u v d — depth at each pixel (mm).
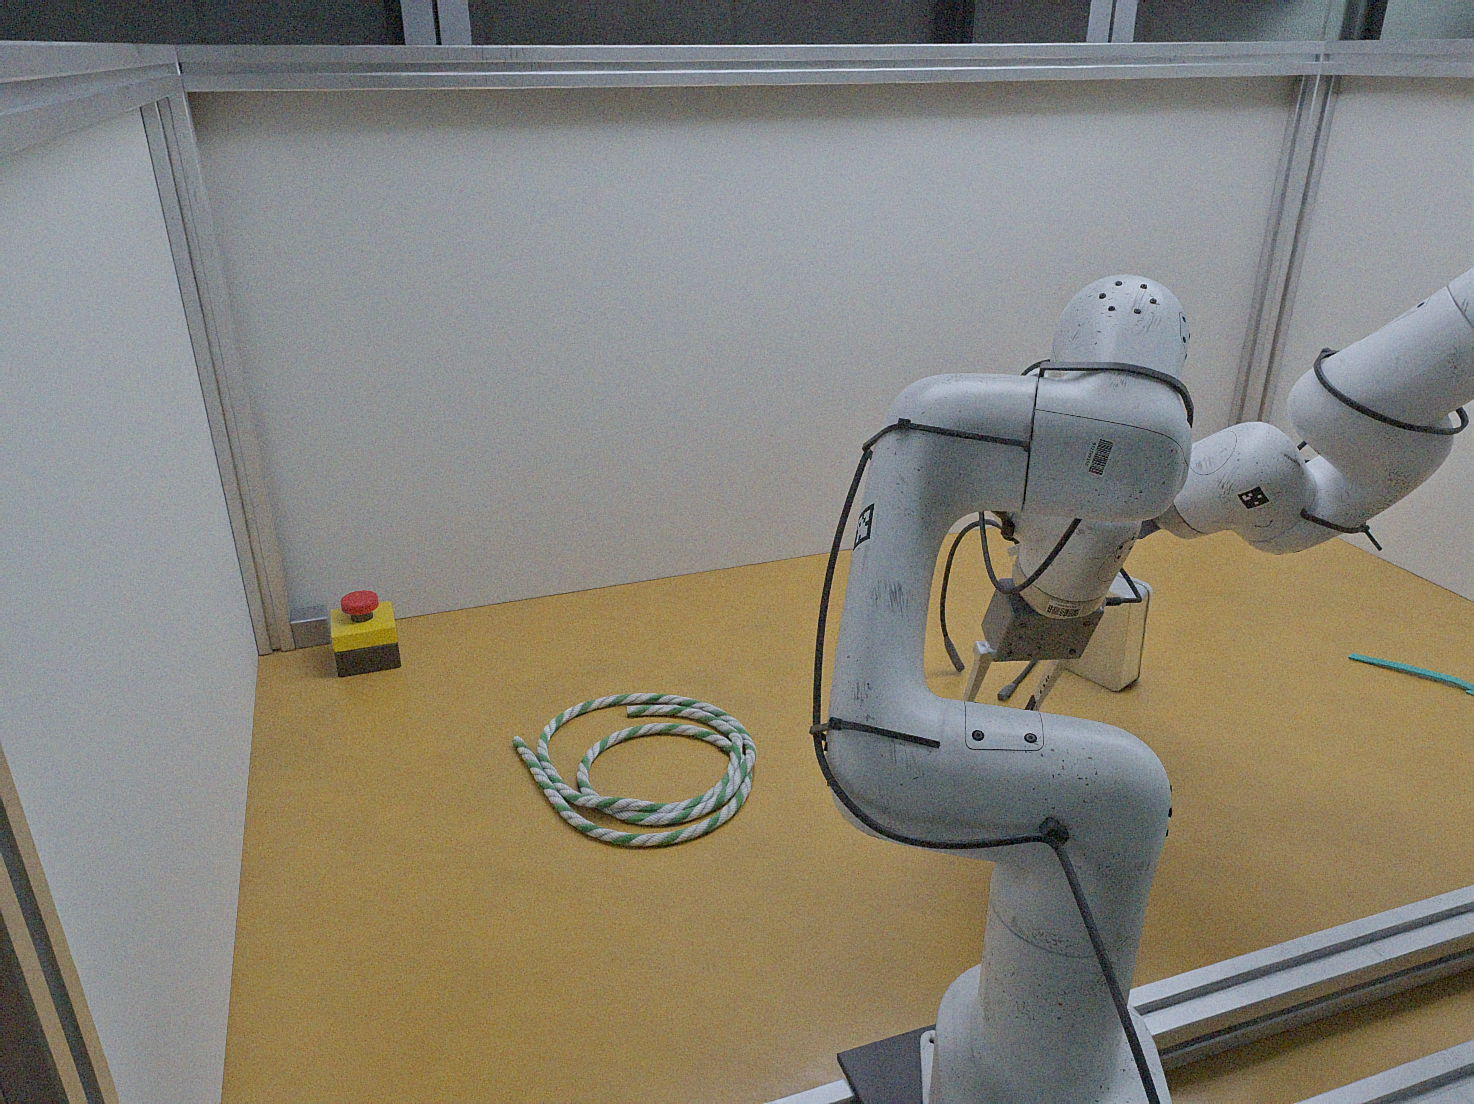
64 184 696
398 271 1210
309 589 1316
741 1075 760
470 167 1193
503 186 1212
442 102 1159
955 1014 654
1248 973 791
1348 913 901
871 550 603
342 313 1208
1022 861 553
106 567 651
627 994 825
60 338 628
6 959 314
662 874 944
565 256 1263
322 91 1119
